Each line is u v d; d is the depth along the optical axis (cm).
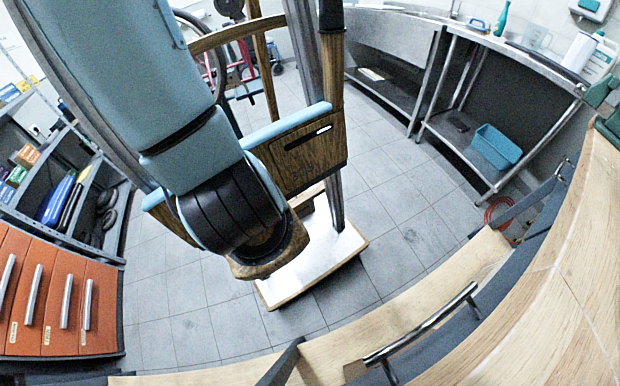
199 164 17.4
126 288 85.4
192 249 101.7
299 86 211.0
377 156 130.1
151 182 28.1
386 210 104.5
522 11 46.1
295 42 31.1
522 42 55.9
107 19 5.1
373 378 14.5
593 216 7.5
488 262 59.8
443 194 105.0
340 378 45.6
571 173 21.0
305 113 34.8
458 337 13.1
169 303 81.1
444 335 15.3
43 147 55.8
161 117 10.9
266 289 70.7
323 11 21.4
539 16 39.2
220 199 18.9
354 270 87.0
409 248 89.2
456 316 17.7
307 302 80.2
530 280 8.5
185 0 145.7
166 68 9.6
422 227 94.9
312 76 34.7
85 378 31.0
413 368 12.7
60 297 40.3
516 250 20.6
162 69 9.3
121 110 8.9
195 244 37.1
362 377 15.7
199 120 14.0
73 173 88.1
